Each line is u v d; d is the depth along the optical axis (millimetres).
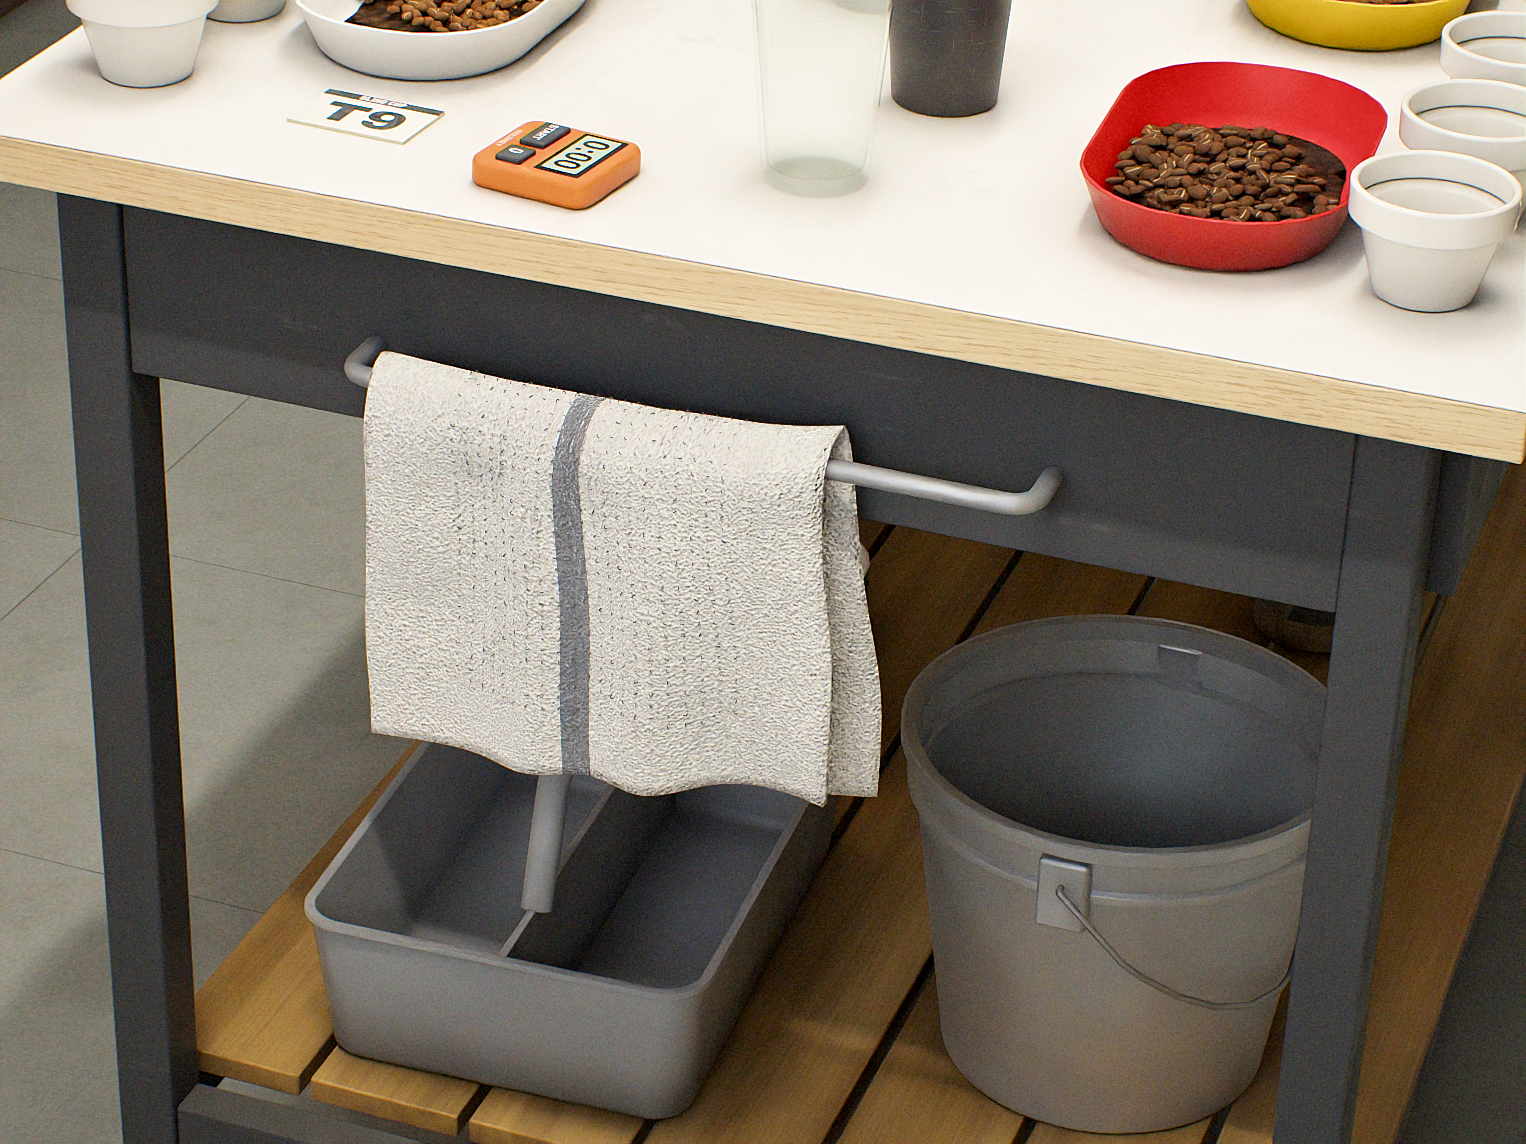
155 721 2293
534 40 2191
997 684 2501
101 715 2294
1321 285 1946
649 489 2000
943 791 2311
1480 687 2920
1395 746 1990
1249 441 1935
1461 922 2634
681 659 2042
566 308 2045
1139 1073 2375
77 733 3248
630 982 2534
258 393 2146
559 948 2496
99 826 3121
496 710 2110
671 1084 2387
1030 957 2336
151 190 2051
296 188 2018
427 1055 2433
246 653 3376
